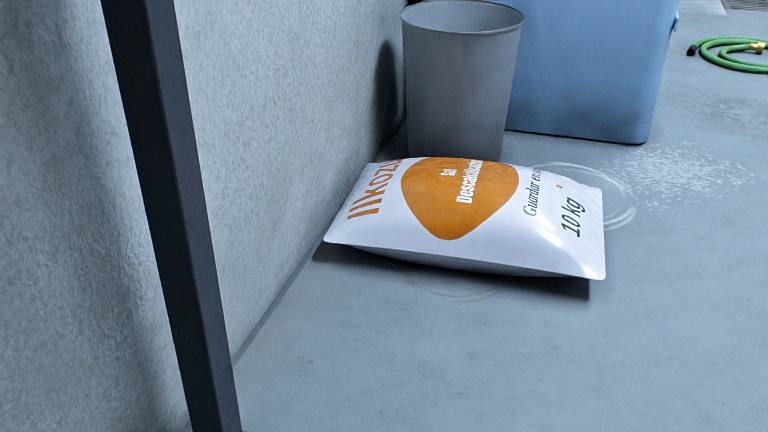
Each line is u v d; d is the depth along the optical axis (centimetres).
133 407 72.1
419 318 100.4
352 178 133.1
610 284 107.3
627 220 123.5
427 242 107.1
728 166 141.5
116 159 63.2
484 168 116.3
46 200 55.4
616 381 89.4
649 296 104.7
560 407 85.6
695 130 156.9
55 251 57.3
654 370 91.1
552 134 154.1
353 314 101.3
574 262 102.4
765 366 91.7
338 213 117.3
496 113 133.0
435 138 134.7
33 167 53.5
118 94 62.0
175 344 68.9
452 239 106.2
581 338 96.6
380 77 141.0
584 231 107.3
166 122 55.3
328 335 97.3
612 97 145.8
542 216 106.2
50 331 58.2
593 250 105.0
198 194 61.7
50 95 54.1
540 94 150.2
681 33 221.6
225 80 80.2
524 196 109.3
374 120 141.5
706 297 104.4
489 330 98.1
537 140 152.6
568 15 140.1
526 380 89.6
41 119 53.6
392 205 110.3
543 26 142.7
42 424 59.0
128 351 69.6
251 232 93.2
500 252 104.6
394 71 150.6
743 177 137.4
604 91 145.7
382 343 95.8
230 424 75.8
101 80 59.6
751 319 99.9
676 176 137.8
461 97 128.3
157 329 74.2
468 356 93.5
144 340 72.1
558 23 141.5
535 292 105.6
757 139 152.6
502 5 137.4
